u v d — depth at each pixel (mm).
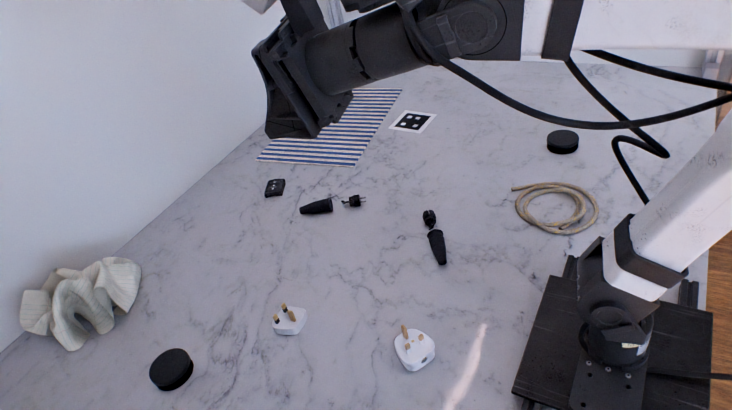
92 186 917
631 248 464
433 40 372
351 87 452
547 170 927
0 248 801
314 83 452
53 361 793
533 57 1268
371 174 1025
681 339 594
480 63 1324
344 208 955
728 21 319
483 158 994
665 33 336
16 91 781
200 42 1071
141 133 986
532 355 615
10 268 820
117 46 911
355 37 414
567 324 639
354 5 389
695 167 415
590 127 407
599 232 785
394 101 1248
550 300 672
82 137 885
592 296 506
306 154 1129
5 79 764
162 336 790
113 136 936
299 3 416
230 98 1175
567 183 877
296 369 696
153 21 965
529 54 367
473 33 361
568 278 707
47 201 852
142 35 950
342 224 919
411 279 783
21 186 812
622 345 543
